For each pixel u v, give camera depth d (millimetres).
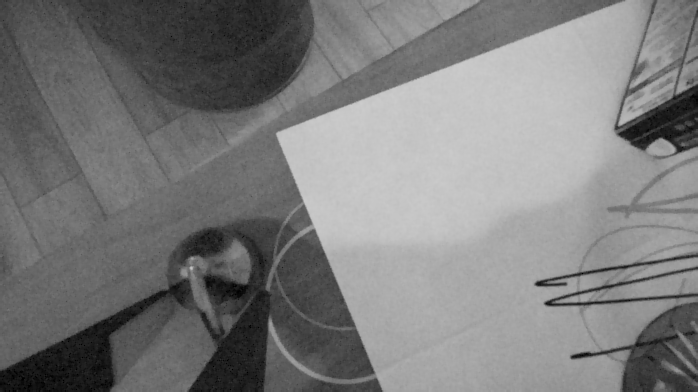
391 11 1073
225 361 94
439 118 180
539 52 189
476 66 186
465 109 181
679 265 171
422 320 162
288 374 156
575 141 180
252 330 113
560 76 187
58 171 946
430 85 183
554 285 167
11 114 968
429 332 161
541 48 189
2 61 995
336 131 176
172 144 972
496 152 178
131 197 942
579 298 166
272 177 171
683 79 147
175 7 615
